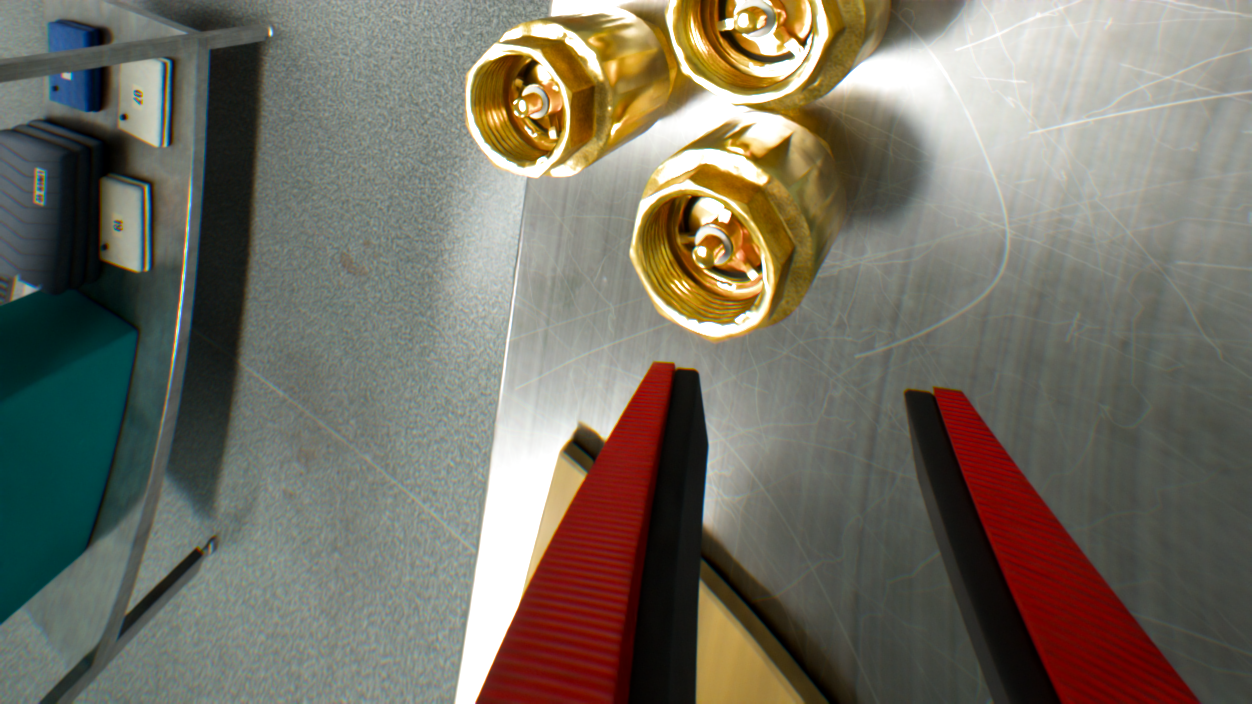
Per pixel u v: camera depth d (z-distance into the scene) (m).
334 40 1.705
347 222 1.745
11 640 2.528
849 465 0.228
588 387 0.278
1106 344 0.191
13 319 1.903
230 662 2.053
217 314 2.066
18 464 1.762
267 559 1.991
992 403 0.205
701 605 0.251
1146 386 0.189
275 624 1.970
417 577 1.708
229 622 2.063
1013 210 0.197
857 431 0.225
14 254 1.949
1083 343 0.193
